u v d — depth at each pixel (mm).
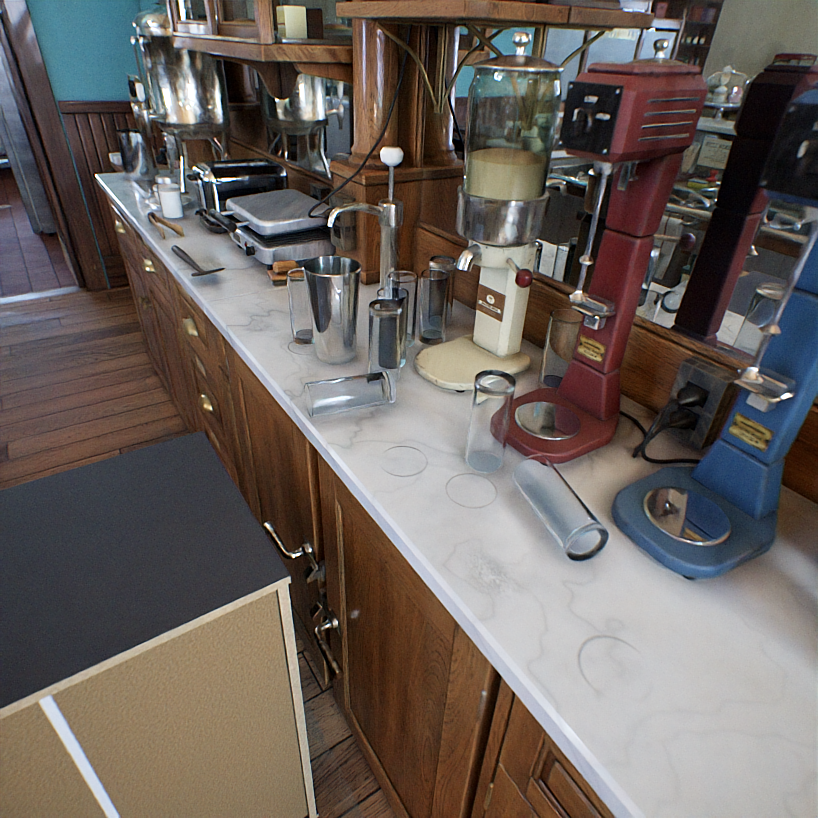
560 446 799
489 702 662
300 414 892
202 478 929
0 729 634
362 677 1084
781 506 749
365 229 1288
